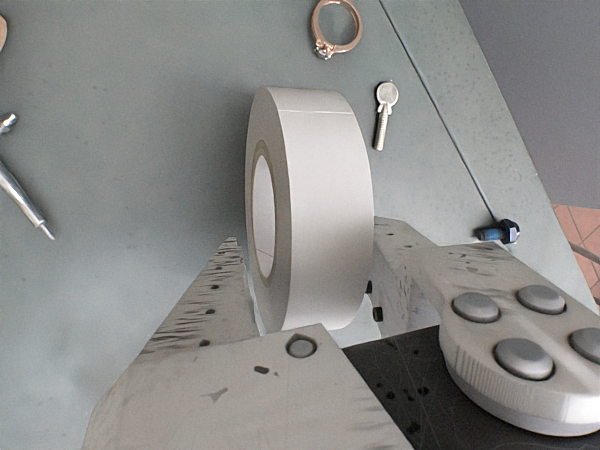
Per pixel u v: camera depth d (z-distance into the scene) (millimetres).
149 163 135
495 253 66
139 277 139
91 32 124
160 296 143
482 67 170
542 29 286
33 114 122
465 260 64
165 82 133
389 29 154
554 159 357
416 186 168
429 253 67
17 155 123
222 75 138
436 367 51
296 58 145
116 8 125
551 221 195
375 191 163
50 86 123
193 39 133
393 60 157
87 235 132
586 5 251
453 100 168
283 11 141
